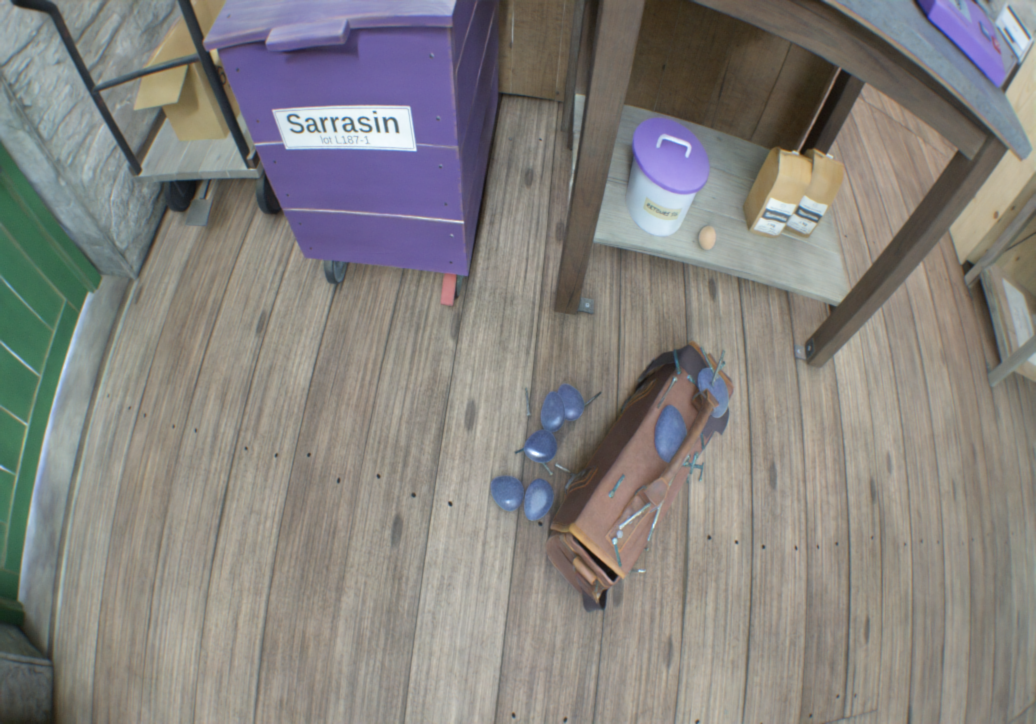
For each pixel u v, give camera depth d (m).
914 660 0.857
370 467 1.038
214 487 0.997
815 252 1.064
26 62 0.529
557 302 1.147
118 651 0.814
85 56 0.748
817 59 1.030
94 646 0.803
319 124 0.729
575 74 1.206
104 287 1.189
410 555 0.976
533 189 1.323
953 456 1.072
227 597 0.909
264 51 0.599
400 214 0.913
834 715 0.835
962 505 1.011
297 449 1.044
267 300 1.178
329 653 0.892
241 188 1.322
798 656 0.897
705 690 0.882
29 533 0.867
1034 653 0.764
